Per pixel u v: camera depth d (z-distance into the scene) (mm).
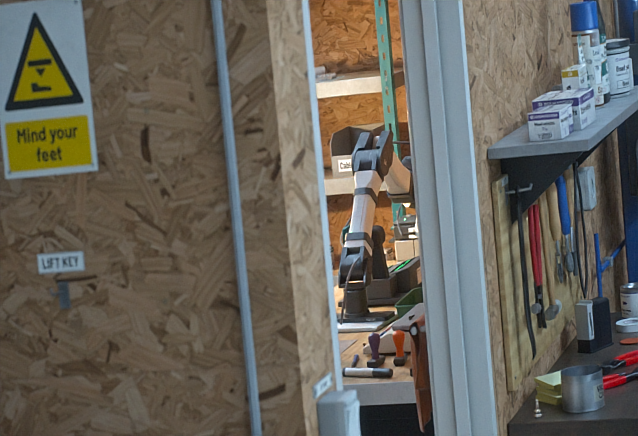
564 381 4025
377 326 4968
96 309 2917
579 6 4380
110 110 2868
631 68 4733
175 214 2855
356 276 5063
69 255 2918
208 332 2861
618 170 5438
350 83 6533
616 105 4427
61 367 2949
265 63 2778
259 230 2814
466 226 3870
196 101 2821
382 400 4408
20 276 2953
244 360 2848
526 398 4200
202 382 2875
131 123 2859
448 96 3848
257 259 2821
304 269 2861
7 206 2945
